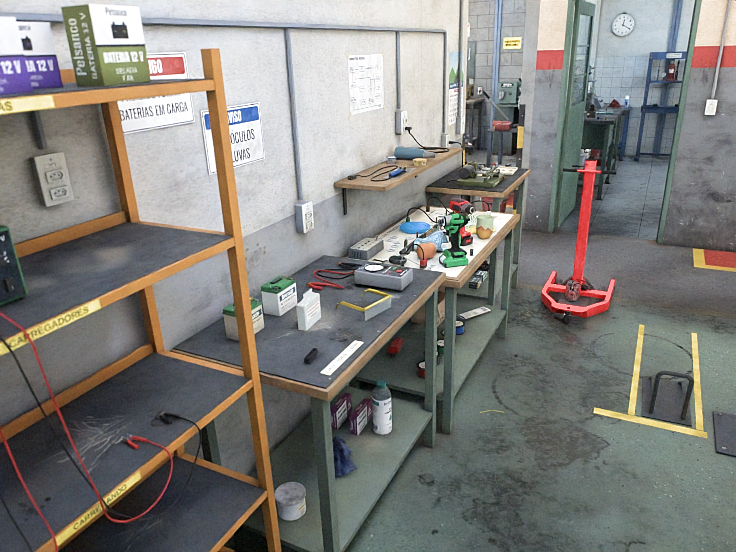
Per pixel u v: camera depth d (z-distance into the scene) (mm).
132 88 1042
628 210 6137
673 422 2700
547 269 4607
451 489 2348
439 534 2132
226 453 2111
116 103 1415
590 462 2469
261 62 1970
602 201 6520
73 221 1410
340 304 2033
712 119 4566
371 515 2231
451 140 3878
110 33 1049
